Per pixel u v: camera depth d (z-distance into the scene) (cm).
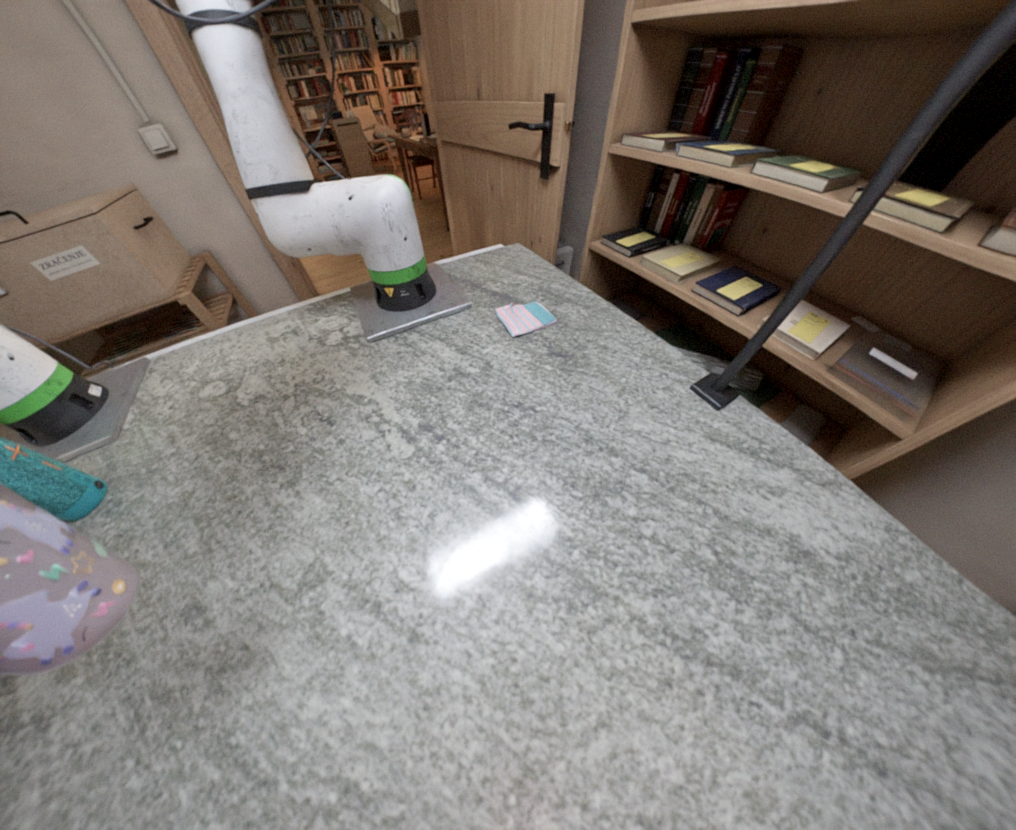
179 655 25.9
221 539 34.1
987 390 32.7
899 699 20.6
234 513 36.4
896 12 31.2
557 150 72.5
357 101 494.0
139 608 28.6
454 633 27.7
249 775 20.3
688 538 32.4
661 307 118.0
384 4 216.9
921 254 50.3
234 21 31.5
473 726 22.9
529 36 64.1
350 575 31.4
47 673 23.9
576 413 45.2
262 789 19.8
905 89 42.9
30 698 22.6
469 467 39.9
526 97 74.4
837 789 17.8
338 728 22.8
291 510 36.6
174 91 77.2
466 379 51.0
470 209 131.9
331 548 33.4
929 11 30.3
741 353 39.2
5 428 47.6
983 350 42.8
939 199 35.7
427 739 22.4
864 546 29.7
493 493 37.3
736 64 56.8
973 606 24.1
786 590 27.9
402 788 20.2
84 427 45.2
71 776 19.4
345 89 416.4
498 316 61.3
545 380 50.1
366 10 412.2
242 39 34.6
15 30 56.0
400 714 23.6
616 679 24.6
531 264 79.2
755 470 37.3
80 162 75.4
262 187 44.4
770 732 20.8
